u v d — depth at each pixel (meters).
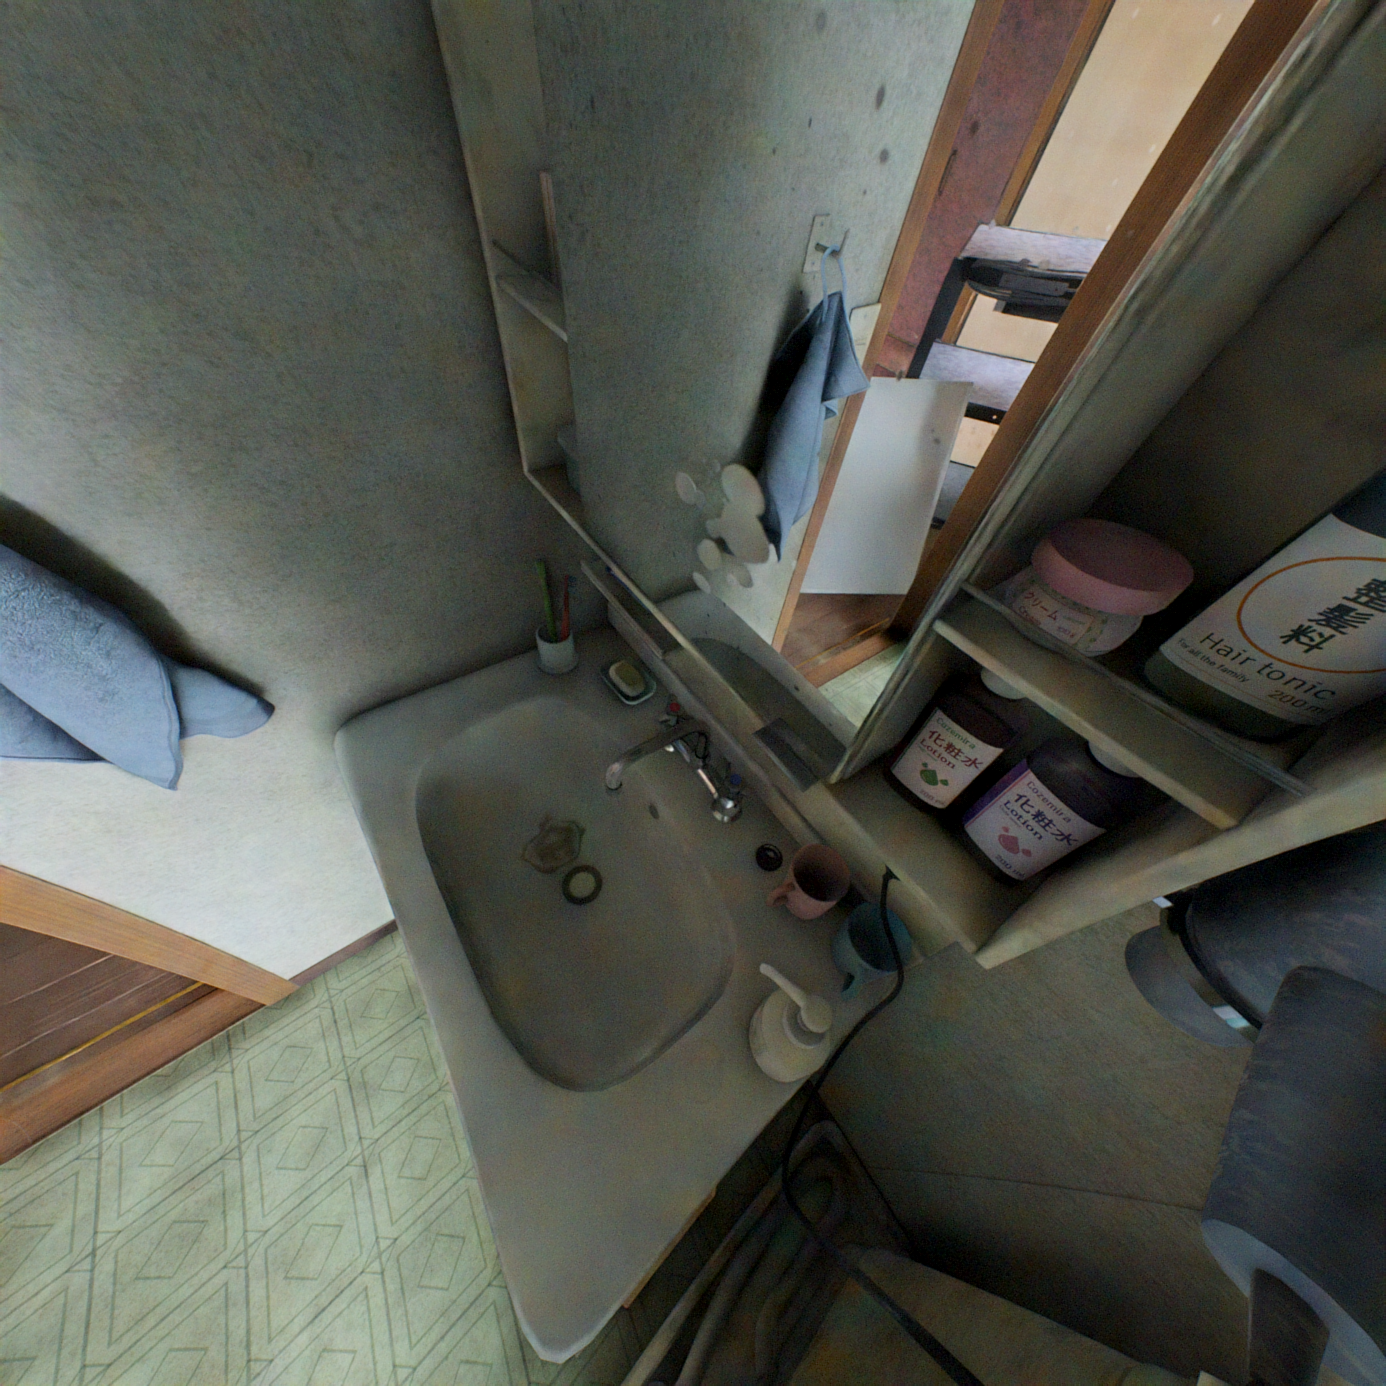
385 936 1.339
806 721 0.435
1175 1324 0.608
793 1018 0.531
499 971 0.740
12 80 0.415
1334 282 0.252
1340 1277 0.183
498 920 0.799
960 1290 0.725
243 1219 1.069
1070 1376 0.545
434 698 0.865
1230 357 0.276
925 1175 0.925
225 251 0.487
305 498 0.619
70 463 0.519
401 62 0.482
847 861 0.705
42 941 1.303
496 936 0.780
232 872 0.926
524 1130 0.552
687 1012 0.720
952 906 0.401
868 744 0.421
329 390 0.571
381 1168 1.108
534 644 0.971
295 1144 1.122
